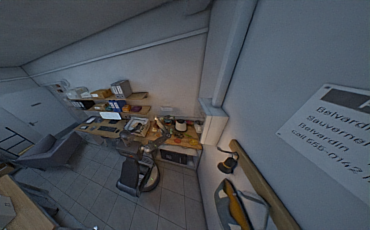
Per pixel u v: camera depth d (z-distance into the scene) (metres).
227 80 0.503
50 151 1.875
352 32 0.154
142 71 1.301
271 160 0.289
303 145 0.213
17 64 2.084
